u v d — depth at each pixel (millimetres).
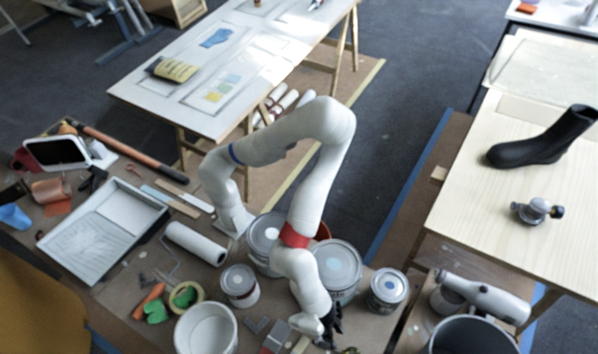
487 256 1198
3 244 2243
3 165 1513
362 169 2405
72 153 1406
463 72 2930
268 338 1015
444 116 2646
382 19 3483
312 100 720
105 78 3212
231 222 1187
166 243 1237
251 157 861
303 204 715
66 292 1850
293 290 776
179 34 3568
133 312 1073
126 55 3409
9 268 1444
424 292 1332
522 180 1348
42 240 1195
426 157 2428
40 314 1517
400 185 2307
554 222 1237
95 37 3641
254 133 854
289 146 837
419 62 3047
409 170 2374
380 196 2267
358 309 1062
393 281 987
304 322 799
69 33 3723
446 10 3502
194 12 3681
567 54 1758
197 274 1162
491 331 986
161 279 1160
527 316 1054
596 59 1720
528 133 1484
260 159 856
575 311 1785
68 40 3642
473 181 1360
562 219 1241
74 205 1362
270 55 1927
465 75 2907
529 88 1635
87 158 1436
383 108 2742
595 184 1316
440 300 1216
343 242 1021
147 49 3446
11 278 1421
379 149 2500
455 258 1989
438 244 2046
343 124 710
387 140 2545
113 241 1212
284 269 716
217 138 1584
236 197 1112
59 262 1141
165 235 1211
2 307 1320
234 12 2223
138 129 2786
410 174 2352
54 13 3937
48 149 1383
